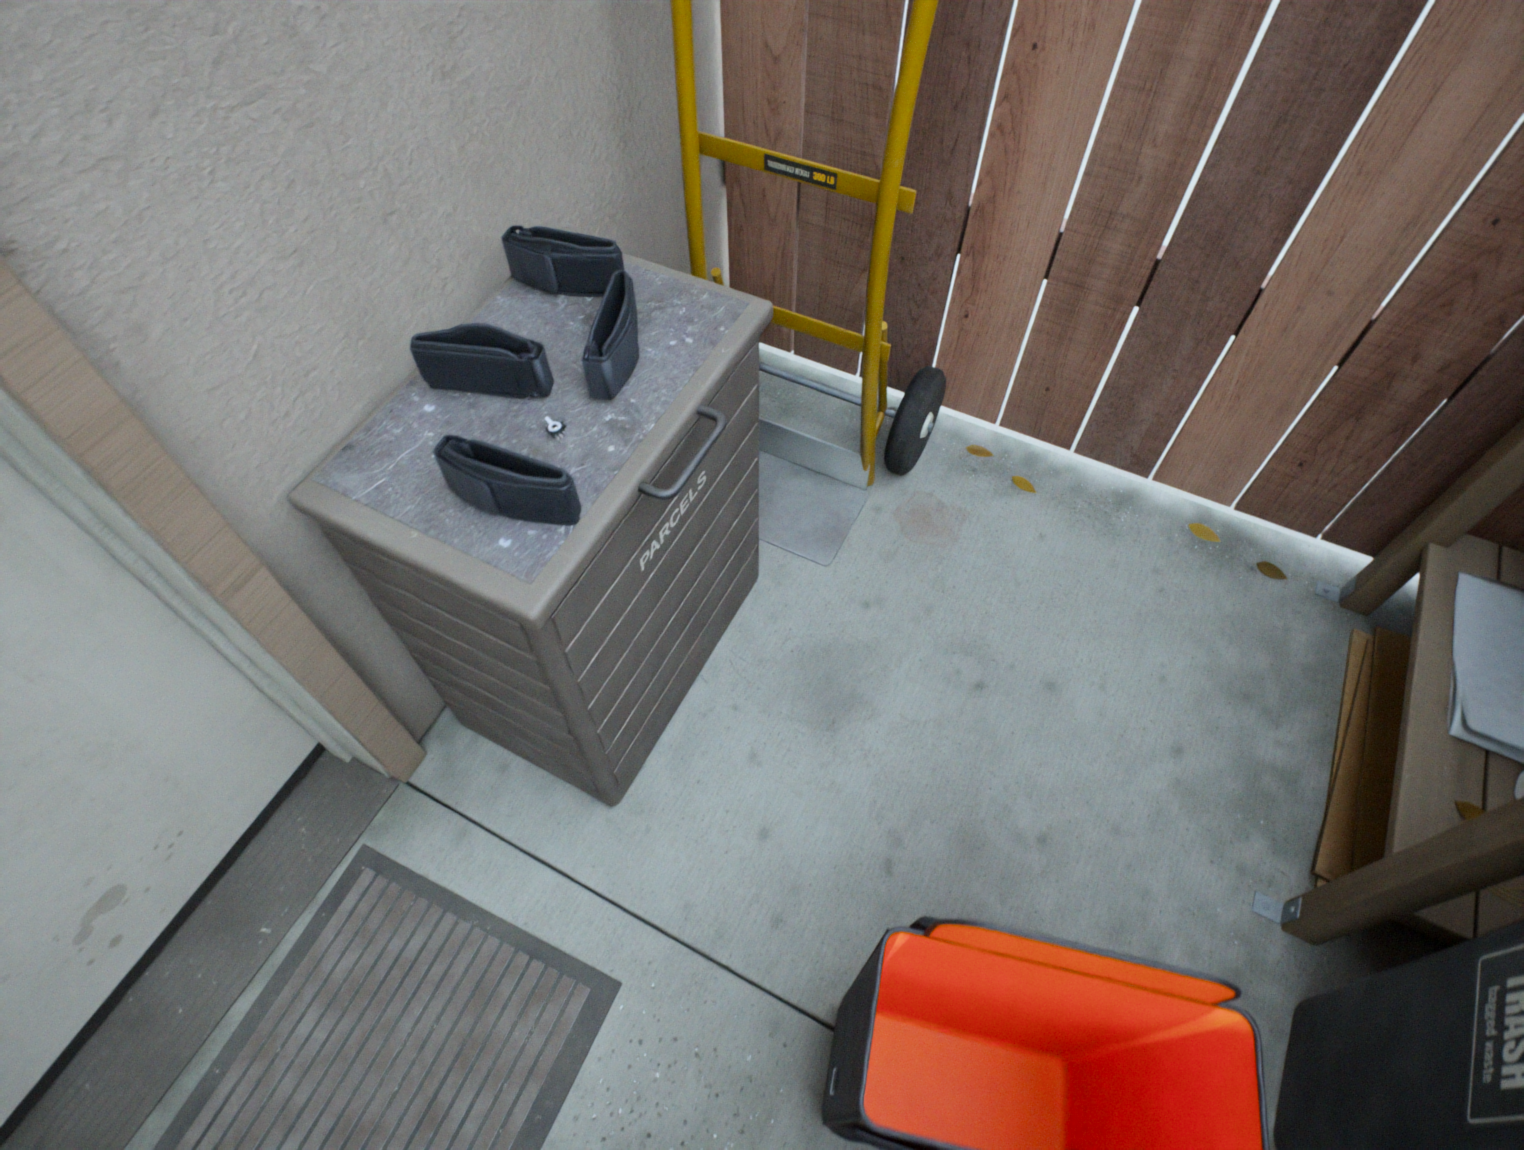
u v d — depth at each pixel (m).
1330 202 1.079
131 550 0.853
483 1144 1.043
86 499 0.773
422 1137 1.048
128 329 0.695
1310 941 1.142
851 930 1.174
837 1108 0.836
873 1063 1.084
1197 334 1.297
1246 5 0.971
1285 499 1.441
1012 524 1.542
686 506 1.026
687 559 1.113
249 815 1.224
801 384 1.608
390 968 1.158
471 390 0.922
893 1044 1.095
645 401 0.913
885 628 1.432
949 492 1.585
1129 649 1.399
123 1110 1.072
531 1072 1.087
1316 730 1.314
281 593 0.922
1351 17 0.934
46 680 0.869
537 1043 1.102
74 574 0.852
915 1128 1.044
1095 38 1.068
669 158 1.335
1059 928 1.168
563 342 0.967
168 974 1.158
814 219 1.475
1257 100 1.034
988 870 1.213
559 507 0.796
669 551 1.035
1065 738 1.318
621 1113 1.062
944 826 1.249
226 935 1.185
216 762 1.126
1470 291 1.077
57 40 0.577
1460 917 0.976
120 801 1.010
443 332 0.884
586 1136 1.050
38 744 0.888
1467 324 1.107
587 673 0.954
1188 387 1.372
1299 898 1.140
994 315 1.448
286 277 0.809
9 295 0.586
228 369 0.791
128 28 0.612
